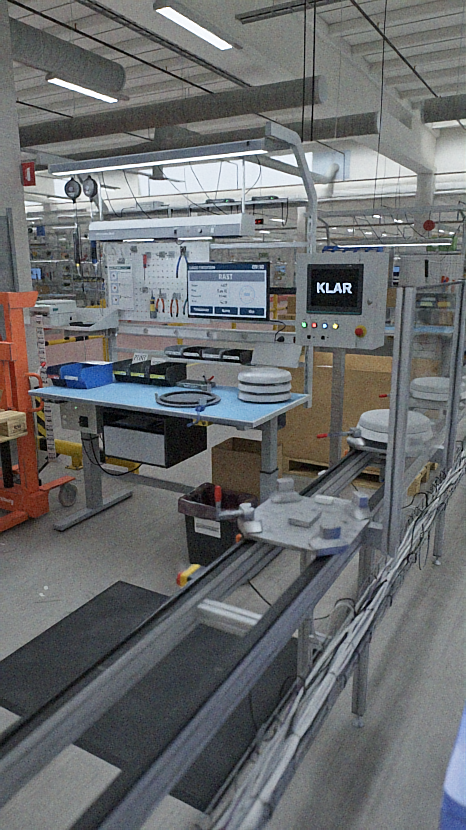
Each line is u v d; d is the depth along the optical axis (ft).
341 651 5.339
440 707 7.694
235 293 11.224
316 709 4.676
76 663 8.542
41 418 18.787
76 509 14.041
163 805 6.319
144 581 10.814
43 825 6.101
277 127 9.291
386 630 9.322
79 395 11.672
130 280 13.161
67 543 12.318
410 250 31.588
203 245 12.147
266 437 10.916
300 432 15.977
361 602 6.319
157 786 3.289
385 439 8.281
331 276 9.305
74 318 13.960
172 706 7.696
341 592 10.412
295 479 15.926
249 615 4.818
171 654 8.727
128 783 3.071
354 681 7.247
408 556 7.314
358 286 9.129
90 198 11.930
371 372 14.638
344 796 6.413
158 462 11.137
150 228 11.074
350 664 5.226
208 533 10.992
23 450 12.900
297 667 7.635
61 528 12.767
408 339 5.633
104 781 6.618
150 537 12.568
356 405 15.018
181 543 12.288
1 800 3.304
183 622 4.786
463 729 3.518
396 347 5.706
